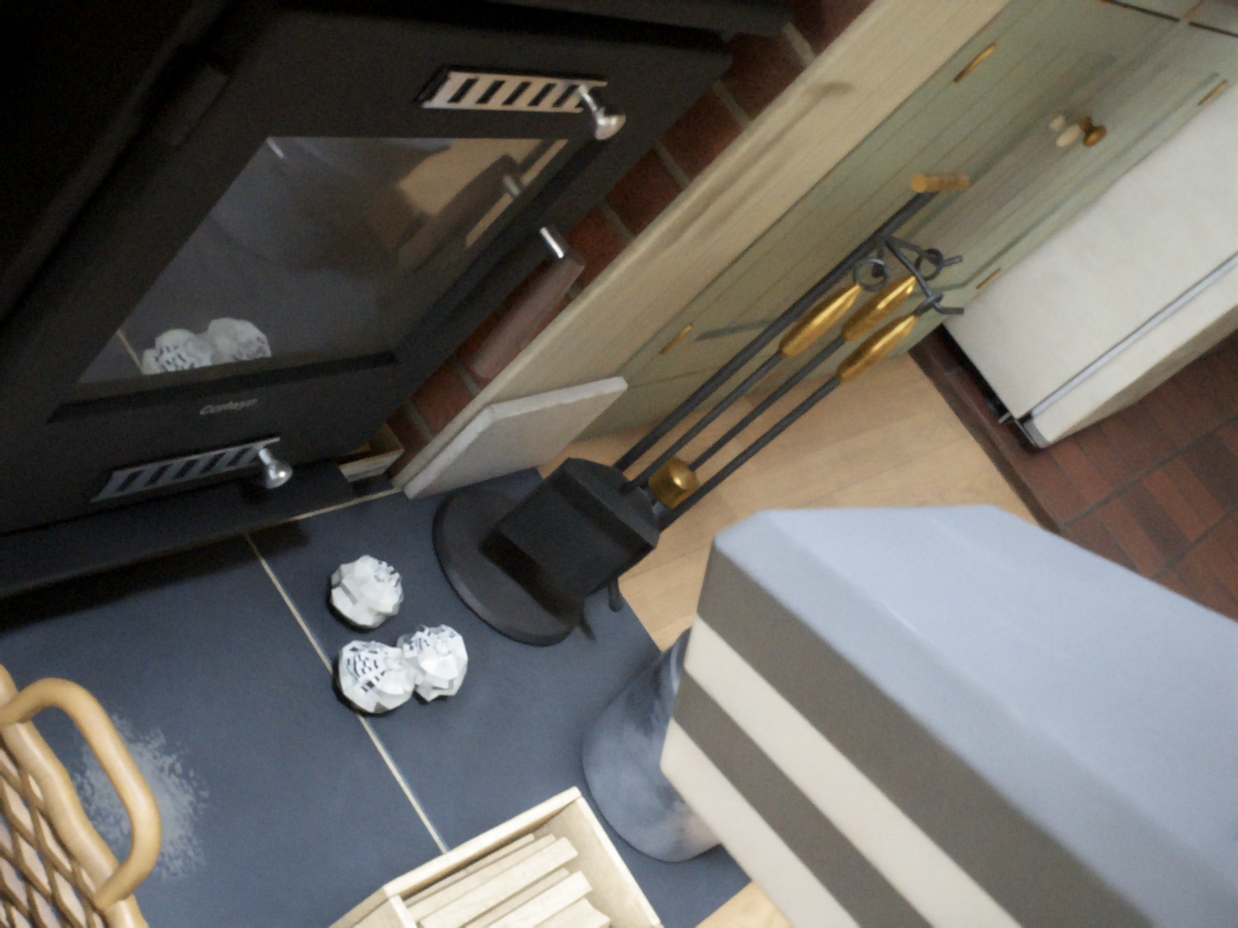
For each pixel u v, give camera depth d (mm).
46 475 1035
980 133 1794
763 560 79
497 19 896
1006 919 61
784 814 75
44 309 874
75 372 936
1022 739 63
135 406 1030
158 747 1238
